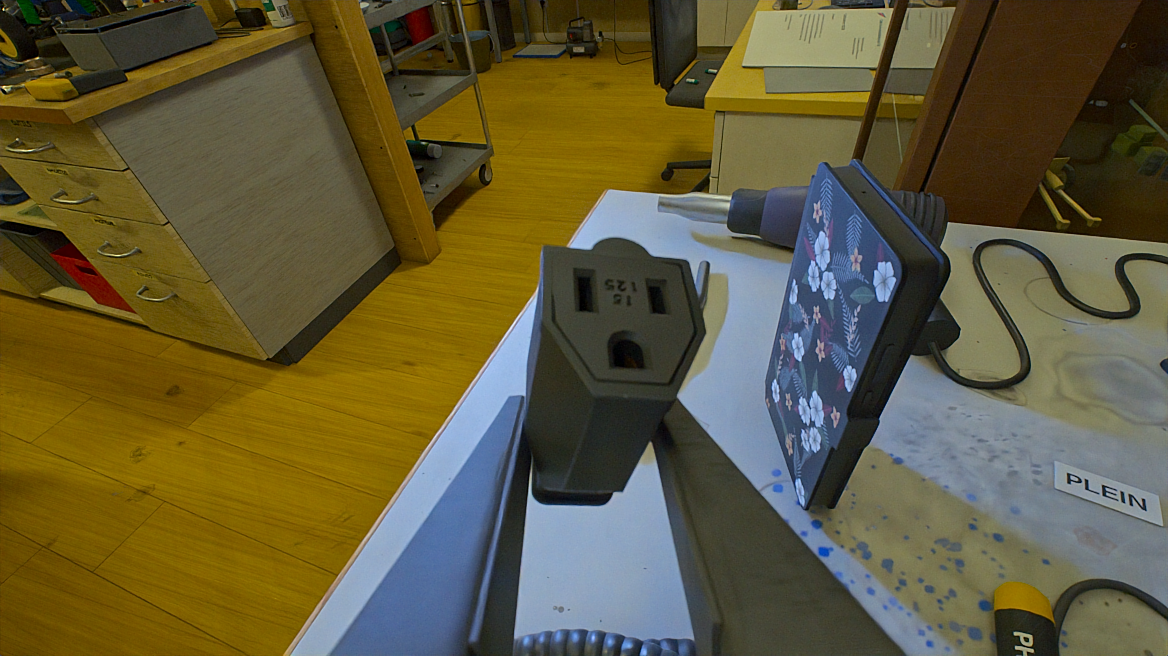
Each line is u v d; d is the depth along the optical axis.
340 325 1.808
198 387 1.640
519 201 2.360
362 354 1.685
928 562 0.261
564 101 3.291
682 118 2.907
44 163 1.244
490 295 1.856
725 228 0.504
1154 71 0.751
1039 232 0.454
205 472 1.391
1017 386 0.336
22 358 1.833
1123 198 0.789
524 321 0.429
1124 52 0.749
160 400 1.612
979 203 0.505
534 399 0.095
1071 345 0.357
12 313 2.054
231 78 1.325
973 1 0.410
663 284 0.090
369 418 1.479
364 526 1.231
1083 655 0.227
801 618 0.057
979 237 0.457
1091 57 0.406
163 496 1.346
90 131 1.085
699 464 0.087
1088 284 0.400
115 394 1.651
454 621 0.062
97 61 1.187
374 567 0.286
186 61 1.229
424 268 2.024
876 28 1.125
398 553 0.290
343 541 1.207
